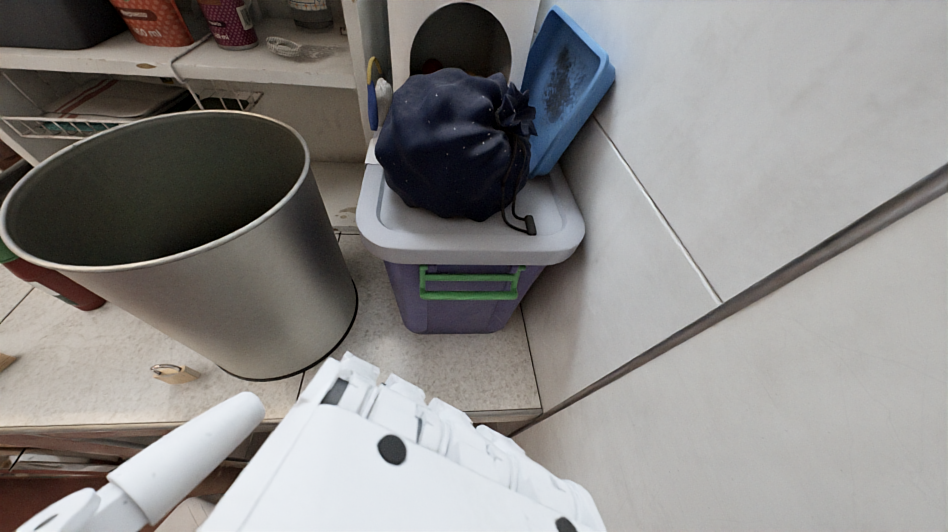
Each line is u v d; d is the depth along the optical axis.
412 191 0.296
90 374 0.447
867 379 0.123
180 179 0.407
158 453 0.063
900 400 0.114
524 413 0.470
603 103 0.317
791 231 0.150
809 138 0.143
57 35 0.378
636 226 0.265
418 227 0.316
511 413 0.467
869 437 0.122
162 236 0.415
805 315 0.144
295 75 0.414
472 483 0.055
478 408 0.467
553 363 0.437
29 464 0.621
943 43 0.104
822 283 0.138
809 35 0.143
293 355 0.433
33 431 0.399
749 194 0.171
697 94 0.205
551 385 0.443
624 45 0.283
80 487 1.044
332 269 0.419
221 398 0.443
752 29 0.169
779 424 0.154
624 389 0.278
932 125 0.107
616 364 0.291
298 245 0.328
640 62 0.261
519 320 0.570
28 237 0.255
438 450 0.066
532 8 0.303
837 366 0.132
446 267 0.348
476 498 0.053
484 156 0.255
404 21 0.303
